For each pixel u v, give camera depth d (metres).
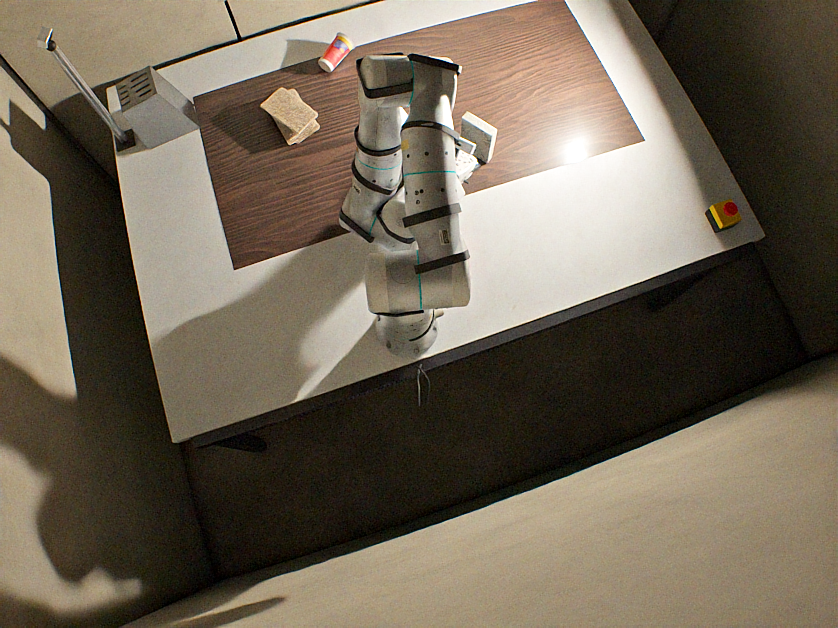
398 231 1.348
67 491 1.324
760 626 0.262
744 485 0.608
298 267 1.588
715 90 2.403
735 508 0.526
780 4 1.870
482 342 1.537
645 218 1.646
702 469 0.837
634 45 1.831
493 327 1.546
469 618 0.500
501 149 1.702
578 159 1.697
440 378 2.317
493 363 2.337
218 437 1.454
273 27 1.880
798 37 1.850
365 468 2.211
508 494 1.786
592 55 1.812
